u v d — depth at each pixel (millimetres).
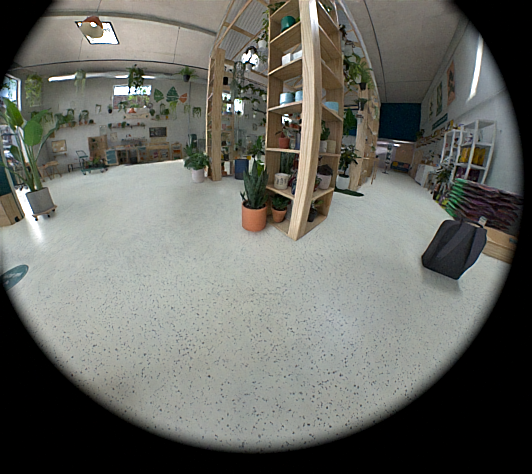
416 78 2739
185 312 397
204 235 977
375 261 634
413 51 1708
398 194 2003
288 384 158
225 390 141
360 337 254
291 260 762
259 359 247
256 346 294
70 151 3235
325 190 1097
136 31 2020
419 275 404
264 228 1122
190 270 638
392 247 714
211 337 314
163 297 438
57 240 434
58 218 647
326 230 1066
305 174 810
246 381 173
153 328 286
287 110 941
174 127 6610
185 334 304
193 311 410
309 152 760
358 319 330
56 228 525
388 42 1961
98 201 1226
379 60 2948
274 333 344
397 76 3300
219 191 1990
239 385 160
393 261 585
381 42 2106
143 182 2253
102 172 3152
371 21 1554
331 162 1163
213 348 274
